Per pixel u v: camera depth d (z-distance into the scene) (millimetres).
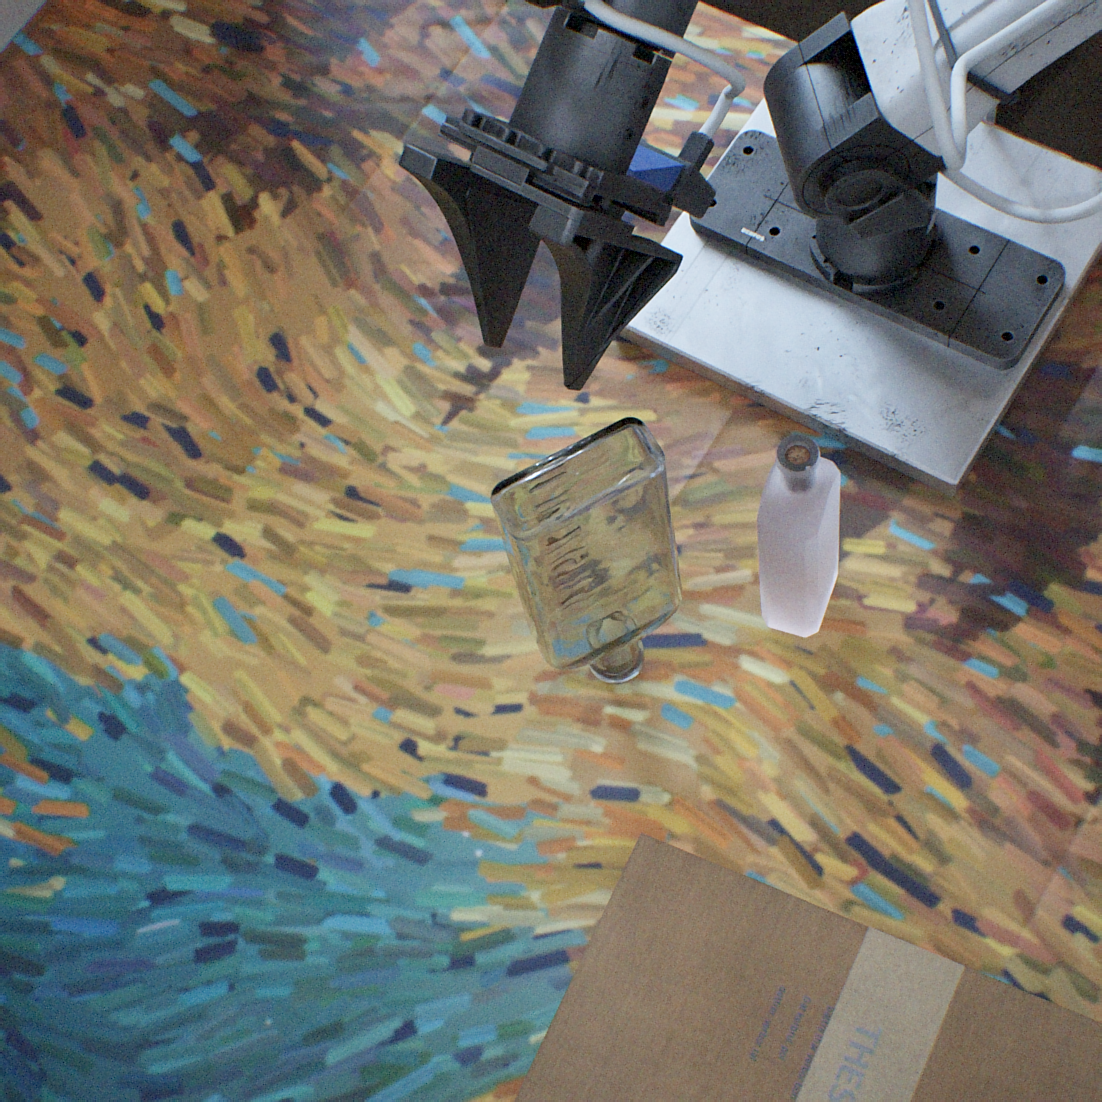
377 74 1240
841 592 1059
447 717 1052
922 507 1075
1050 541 1059
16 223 1220
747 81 1208
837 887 992
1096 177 1134
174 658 1084
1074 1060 940
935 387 1087
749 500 1088
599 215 877
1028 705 1022
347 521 1108
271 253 1191
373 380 1145
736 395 1117
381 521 1106
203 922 1018
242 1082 981
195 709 1069
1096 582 1047
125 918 1024
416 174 906
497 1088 967
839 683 1038
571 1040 969
